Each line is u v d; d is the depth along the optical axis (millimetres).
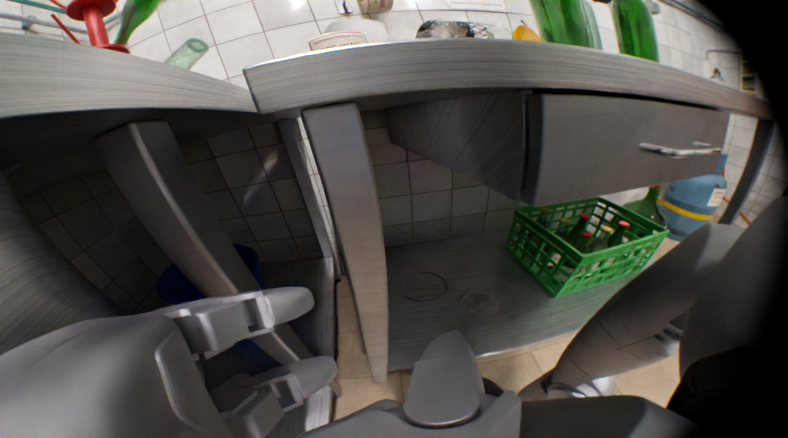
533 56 81
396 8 424
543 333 351
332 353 486
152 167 123
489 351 369
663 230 267
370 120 648
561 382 157
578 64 74
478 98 173
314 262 886
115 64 71
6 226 80
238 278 189
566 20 302
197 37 519
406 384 476
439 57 95
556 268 428
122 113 85
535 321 390
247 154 749
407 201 794
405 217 833
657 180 106
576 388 131
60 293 101
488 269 618
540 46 75
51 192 463
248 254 663
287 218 883
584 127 105
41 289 90
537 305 430
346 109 138
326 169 164
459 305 527
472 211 788
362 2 390
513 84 95
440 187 749
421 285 642
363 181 167
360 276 224
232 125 410
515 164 158
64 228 488
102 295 142
